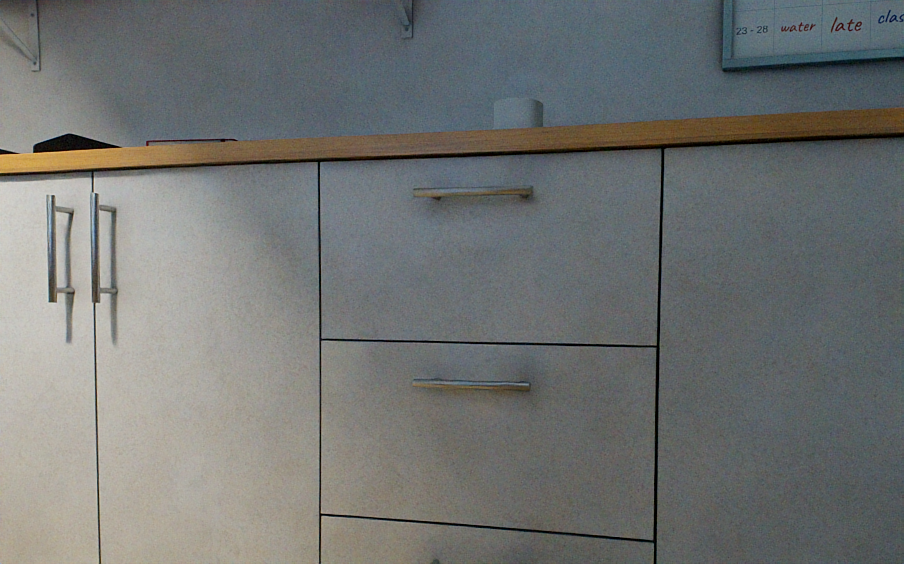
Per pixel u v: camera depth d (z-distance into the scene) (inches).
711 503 37.65
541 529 39.91
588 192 38.36
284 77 62.66
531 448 39.82
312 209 42.23
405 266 41.05
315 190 42.12
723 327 37.06
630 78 55.73
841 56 51.49
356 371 42.10
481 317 40.13
